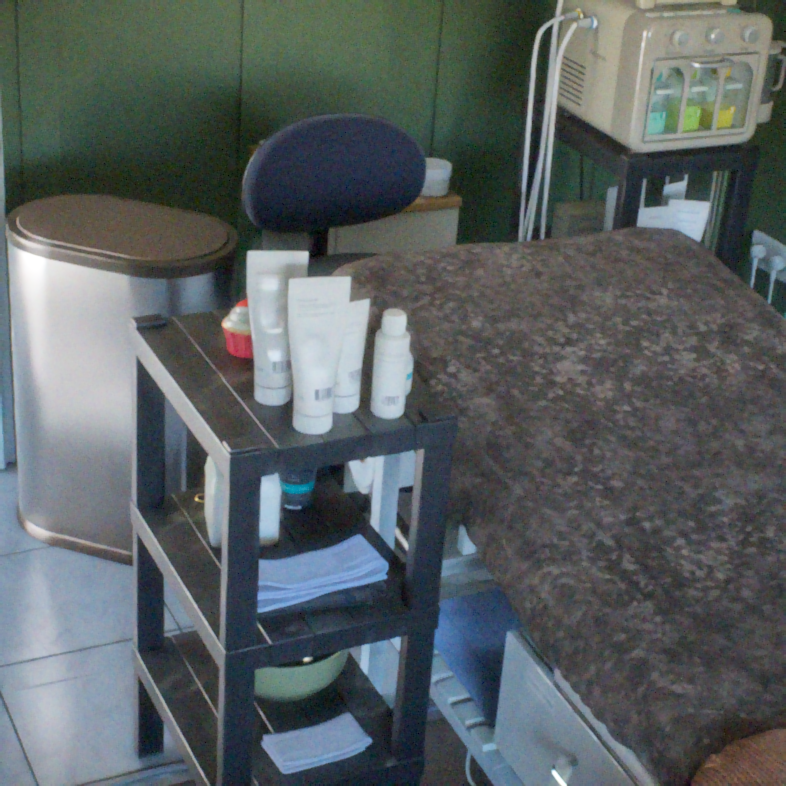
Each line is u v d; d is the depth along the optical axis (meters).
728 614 1.854
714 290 2.513
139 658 2.392
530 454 2.096
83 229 2.811
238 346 2.097
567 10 3.063
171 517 2.273
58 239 2.763
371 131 2.947
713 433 2.189
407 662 2.145
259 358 1.969
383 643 2.604
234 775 2.099
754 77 2.986
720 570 1.931
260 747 2.229
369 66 3.698
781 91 3.711
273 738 2.217
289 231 2.952
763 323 2.449
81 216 2.864
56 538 3.003
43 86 3.381
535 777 2.117
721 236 3.137
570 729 2.009
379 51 3.692
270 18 3.533
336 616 2.087
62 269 2.753
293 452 1.909
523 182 3.122
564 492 2.042
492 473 2.050
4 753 2.487
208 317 2.209
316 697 2.336
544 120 3.118
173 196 3.630
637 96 2.897
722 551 1.976
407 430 1.969
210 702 2.310
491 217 4.031
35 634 2.764
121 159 3.536
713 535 2.009
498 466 2.069
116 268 2.713
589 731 1.965
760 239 3.826
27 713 2.576
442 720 2.621
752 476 2.118
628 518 2.013
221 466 1.906
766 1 3.712
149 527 2.246
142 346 2.138
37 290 2.790
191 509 2.296
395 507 2.488
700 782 1.605
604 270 2.521
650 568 1.929
